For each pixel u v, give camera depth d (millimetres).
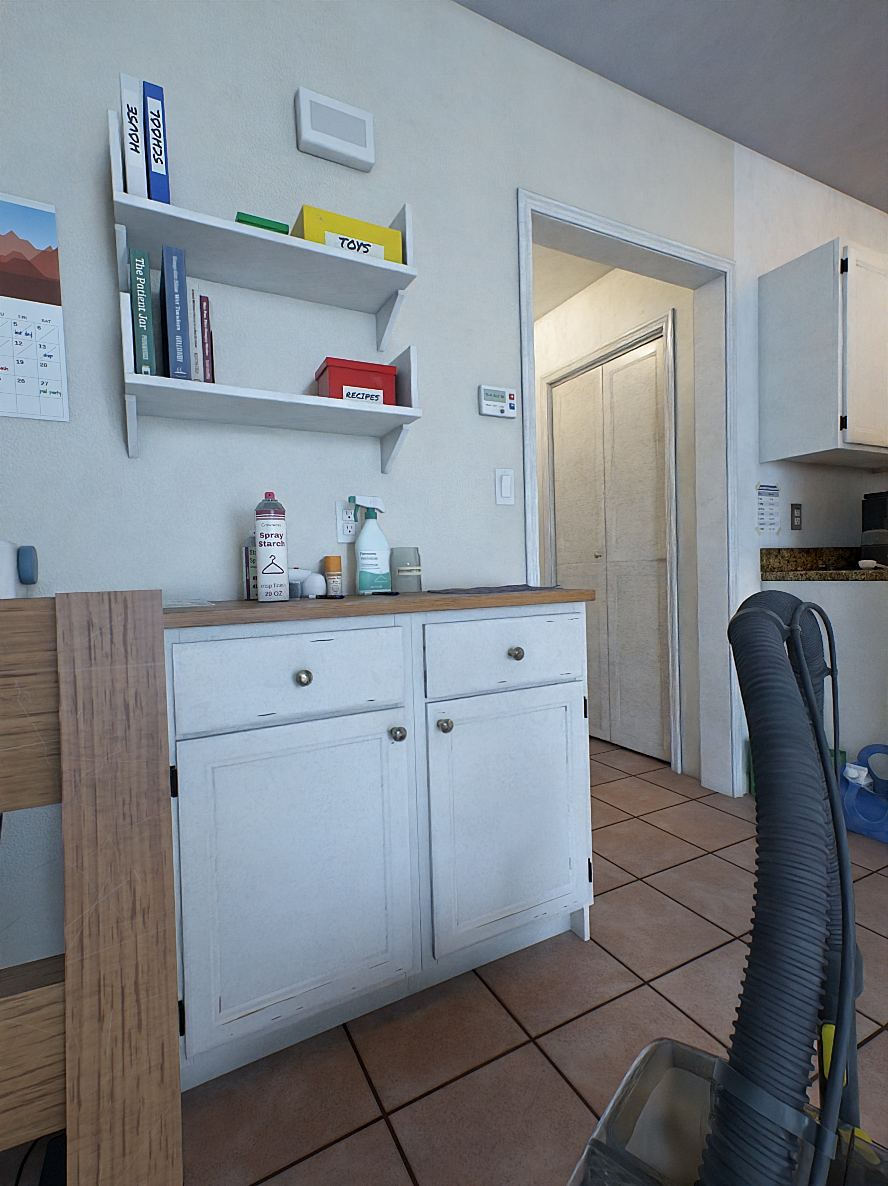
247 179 1458
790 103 2202
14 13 1242
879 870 1801
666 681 2737
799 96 2180
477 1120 1021
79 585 1298
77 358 1293
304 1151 979
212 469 1424
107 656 216
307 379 1532
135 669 220
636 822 2159
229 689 1037
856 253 2157
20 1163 986
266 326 1482
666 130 2145
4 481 1235
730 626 424
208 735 1037
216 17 1424
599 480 3075
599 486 3076
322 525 1555
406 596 1345
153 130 1166
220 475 1433
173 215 1166
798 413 2281
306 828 1113
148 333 1175
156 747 221
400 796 1197
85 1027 203
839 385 2156
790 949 262
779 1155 235
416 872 1237
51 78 1271
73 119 1289
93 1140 202
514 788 1342
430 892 1254
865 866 1822
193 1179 944
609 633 3055
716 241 2284
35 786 213
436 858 1239
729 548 2336
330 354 1561
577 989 1320
